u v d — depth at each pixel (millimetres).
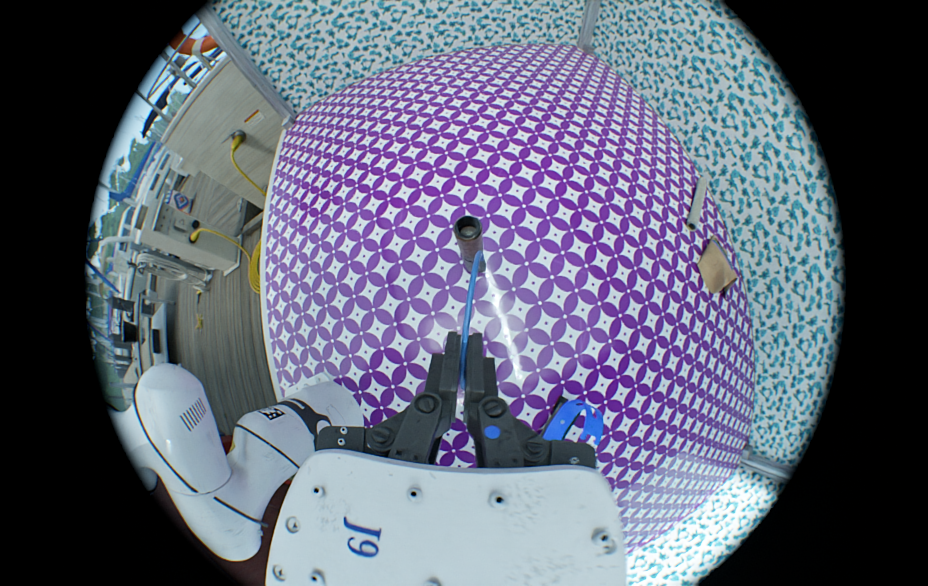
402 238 445
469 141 480
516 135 474
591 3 323
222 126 571
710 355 328
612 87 503
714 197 388
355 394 393
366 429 74
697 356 335
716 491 196
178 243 725
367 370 400
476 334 117
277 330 434
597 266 400
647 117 469
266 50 283
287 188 518
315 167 519
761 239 247
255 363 1162
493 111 497
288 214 496
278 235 487
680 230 394
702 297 358
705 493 216
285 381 409
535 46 577
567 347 378
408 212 455
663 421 318
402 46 515
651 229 402
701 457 266
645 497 274
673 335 354
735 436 246
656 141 448
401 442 64
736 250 352
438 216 447
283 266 465
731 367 306
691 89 278
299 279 452
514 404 367
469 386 88
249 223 1326
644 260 392
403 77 573
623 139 454
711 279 347
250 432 166
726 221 368
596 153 449
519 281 408
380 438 67
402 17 397
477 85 528
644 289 381
